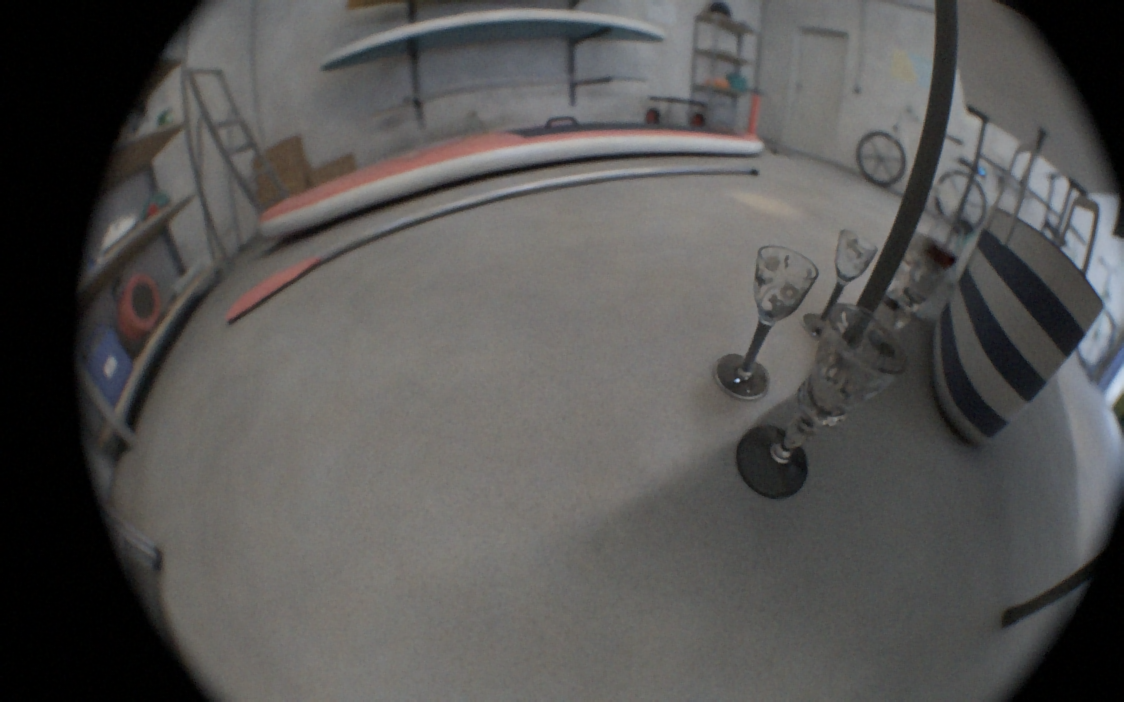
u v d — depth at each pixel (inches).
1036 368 4.38
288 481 8.24
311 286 20.51
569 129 46.38
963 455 8.92
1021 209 34.72
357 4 28.93
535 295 18.03
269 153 43.91
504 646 5.89
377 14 41.67
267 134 44.98
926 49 36.97
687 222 27.00
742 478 10.11
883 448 10.30
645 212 28.50
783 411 12.19
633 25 67.58
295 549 6.23
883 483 9.09
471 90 78.58
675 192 34.40
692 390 13.11
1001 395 6.63
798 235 27.26
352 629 4.91
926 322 17.69
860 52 67.76
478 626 6.25
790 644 5.49
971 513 6.49
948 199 62.23
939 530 6.69
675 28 93.99
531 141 40.43
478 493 9.59
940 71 3.01
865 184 79.52
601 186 35.37
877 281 9.14
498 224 26.55
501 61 80.53
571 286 18.72
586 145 43.88
